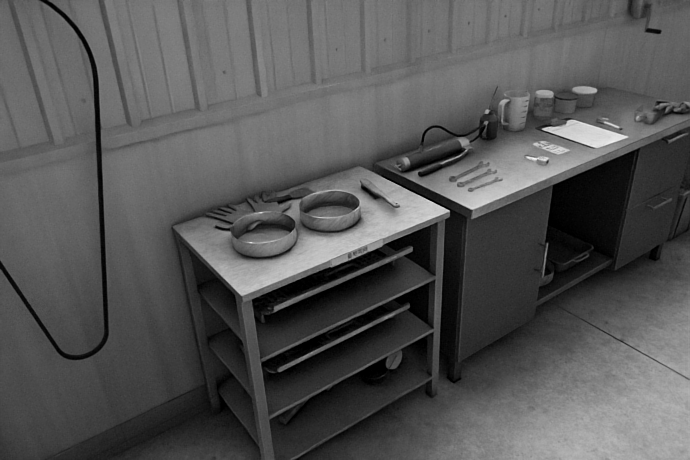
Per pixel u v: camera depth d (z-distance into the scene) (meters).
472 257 2.237
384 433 2.307
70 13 1.643
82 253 1.902
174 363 2.274
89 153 1.787
